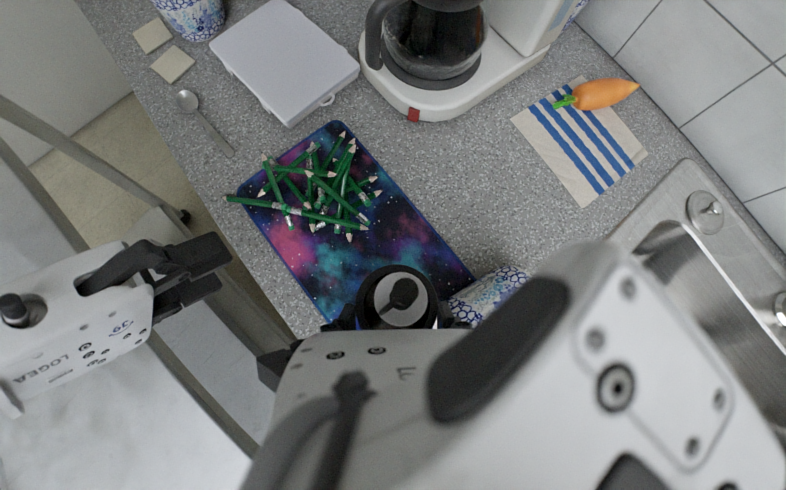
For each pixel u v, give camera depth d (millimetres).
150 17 504
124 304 215
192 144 464
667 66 467
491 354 63
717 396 57
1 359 169
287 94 463
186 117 472
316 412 78
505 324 67
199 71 488
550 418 50
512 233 464
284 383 141
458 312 356
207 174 457
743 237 484
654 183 493
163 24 497
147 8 508
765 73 378
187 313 984
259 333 1084
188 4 421
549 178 483
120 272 212
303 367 152
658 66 478
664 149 506
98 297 204
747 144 440
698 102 462
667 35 440
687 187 494
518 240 463
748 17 360
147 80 481
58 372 208
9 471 341
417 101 454
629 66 517
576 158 491
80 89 1278
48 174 1362
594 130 502
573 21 545
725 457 57
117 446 354
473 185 474
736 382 60
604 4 482
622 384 52
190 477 354
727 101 429
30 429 351
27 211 399
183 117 472
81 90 1284
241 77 465
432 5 346
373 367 146
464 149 483
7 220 395
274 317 1309
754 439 59
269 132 473
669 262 545
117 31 496
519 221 468
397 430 60
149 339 392
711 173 505
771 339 460
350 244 429
